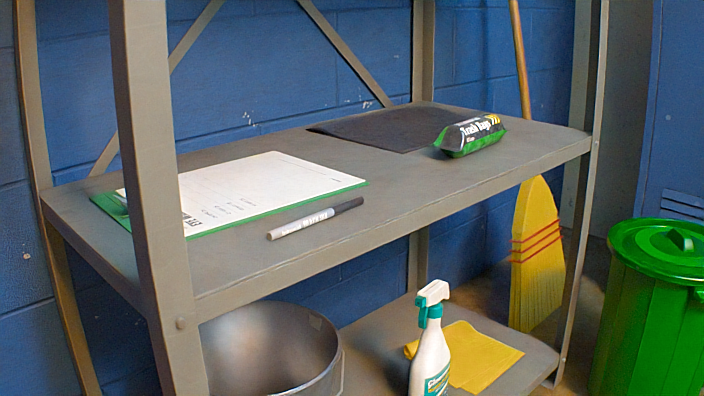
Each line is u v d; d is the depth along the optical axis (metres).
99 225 0.665
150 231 0.457
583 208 1.144
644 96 1.801
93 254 0.607
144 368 1.018
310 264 0.604
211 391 0.972
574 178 2.080
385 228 0.677
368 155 0.932
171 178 0.460
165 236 0.468
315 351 0.973
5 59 0.716
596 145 1.074
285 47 1.082
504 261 1.892
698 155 1.300
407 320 1.400
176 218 0.472
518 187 1.867
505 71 1.651
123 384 0.990
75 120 0.825
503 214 1.835
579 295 1.660
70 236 0.672
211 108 1.000
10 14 0.701
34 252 0.819
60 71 0.786
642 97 1.807
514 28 1.383
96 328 0.928
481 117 0.954
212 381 0.975
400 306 1.463
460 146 0.881
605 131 1.942
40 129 0.773
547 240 1.522
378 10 1.230
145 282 0.486
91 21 0.801
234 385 1.010
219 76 0.996
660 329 0.996
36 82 0.750
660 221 1.191
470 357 1.240
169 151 0.453
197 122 0.987
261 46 1.042
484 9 1.508
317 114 1.181
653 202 1.423
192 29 0.921
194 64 0.954
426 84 1.361
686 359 0.998
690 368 1.007
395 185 0.792
